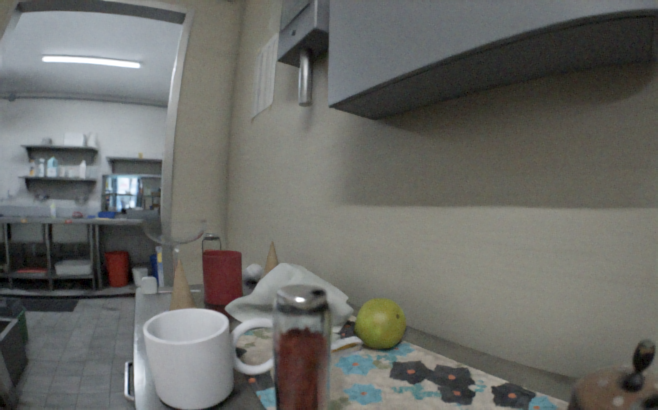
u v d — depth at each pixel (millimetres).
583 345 215
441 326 381
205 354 211
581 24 151
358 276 538
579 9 141
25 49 1484
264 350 332
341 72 412
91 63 2191
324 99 643
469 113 352
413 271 431
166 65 2564
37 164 2545
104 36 1803
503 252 313
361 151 537
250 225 1022
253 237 996
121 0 921
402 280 448
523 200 293
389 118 477
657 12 75
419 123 424
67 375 1055
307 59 622
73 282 2648
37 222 2149
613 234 203
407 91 361
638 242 177
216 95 1263
